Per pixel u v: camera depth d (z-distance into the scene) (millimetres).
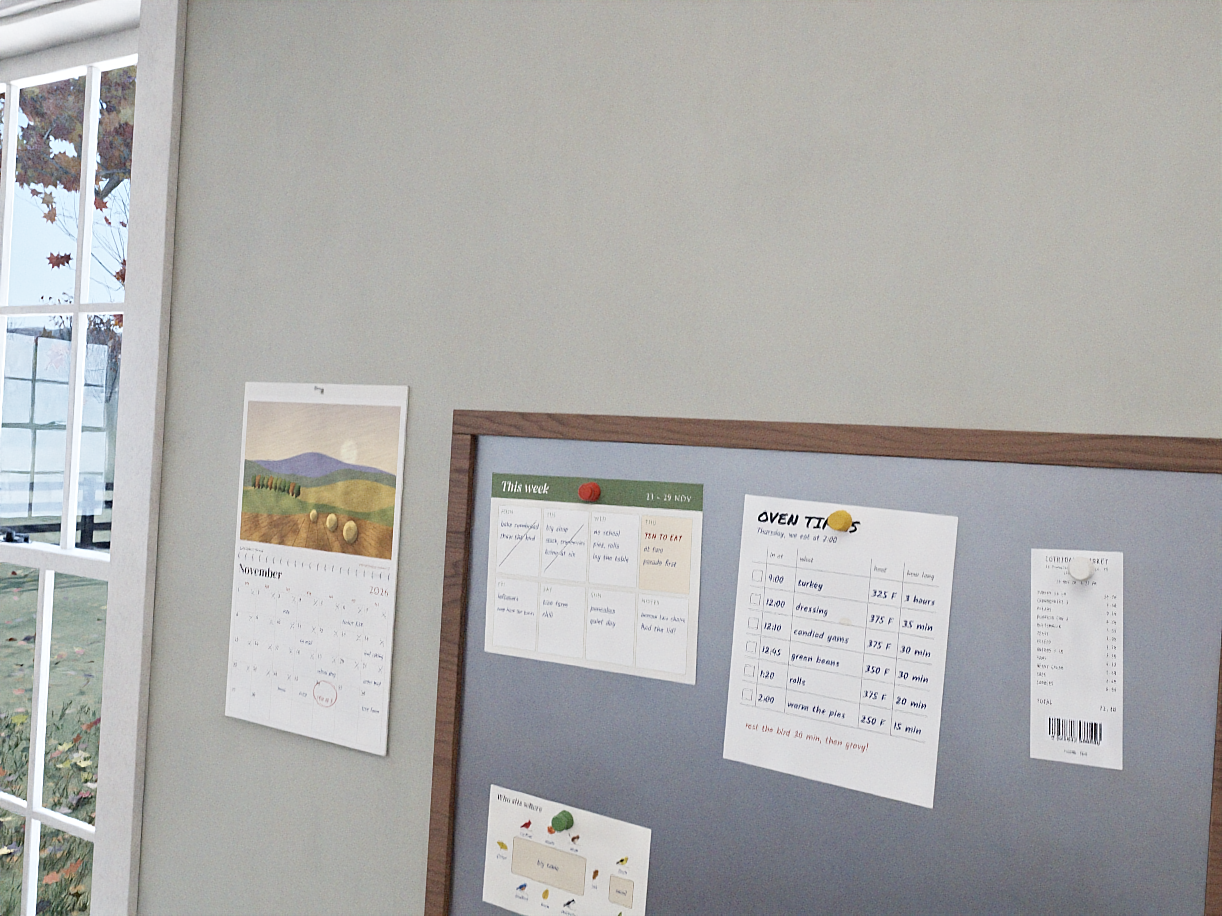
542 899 1180
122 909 1541
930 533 975
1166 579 878
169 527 1536
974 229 974
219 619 1477
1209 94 881
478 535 1238
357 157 1366
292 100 1429
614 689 1141
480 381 1257
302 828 1387
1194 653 866
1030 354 947
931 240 994
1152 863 878
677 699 1103
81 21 1740
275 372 1433
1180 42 893
